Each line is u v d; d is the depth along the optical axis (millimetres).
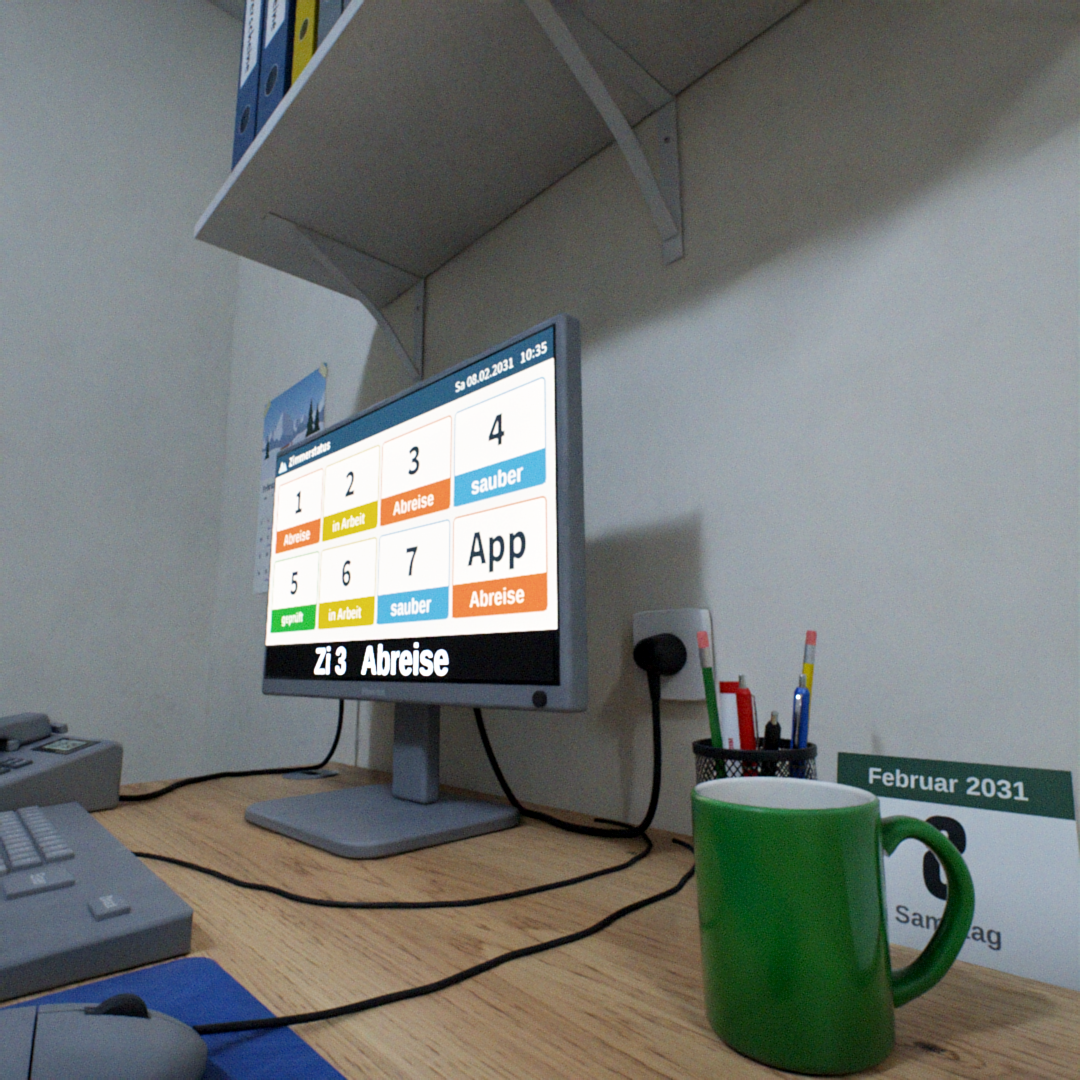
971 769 387
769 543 602
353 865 537
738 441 637
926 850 387
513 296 914
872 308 559
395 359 1128
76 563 1464
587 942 386
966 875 289
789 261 619
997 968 347
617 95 738
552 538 545
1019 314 483
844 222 585
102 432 1531
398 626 682
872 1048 261
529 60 694
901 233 549
